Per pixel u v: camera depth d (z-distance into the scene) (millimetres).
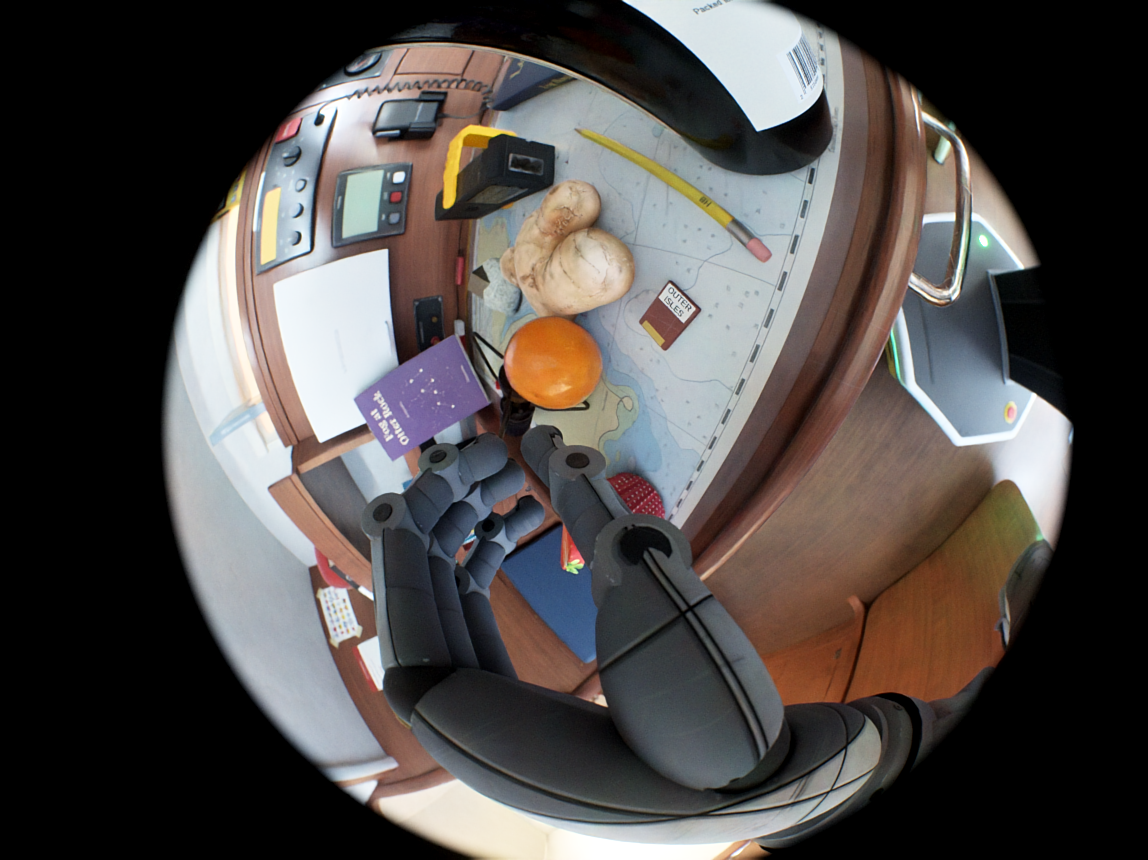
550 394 155
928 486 477
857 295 73
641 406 179
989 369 163
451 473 77
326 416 237
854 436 667
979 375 192
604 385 196
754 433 131
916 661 206
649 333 146
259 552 193
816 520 837
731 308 116
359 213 153
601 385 199
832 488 765
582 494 72
